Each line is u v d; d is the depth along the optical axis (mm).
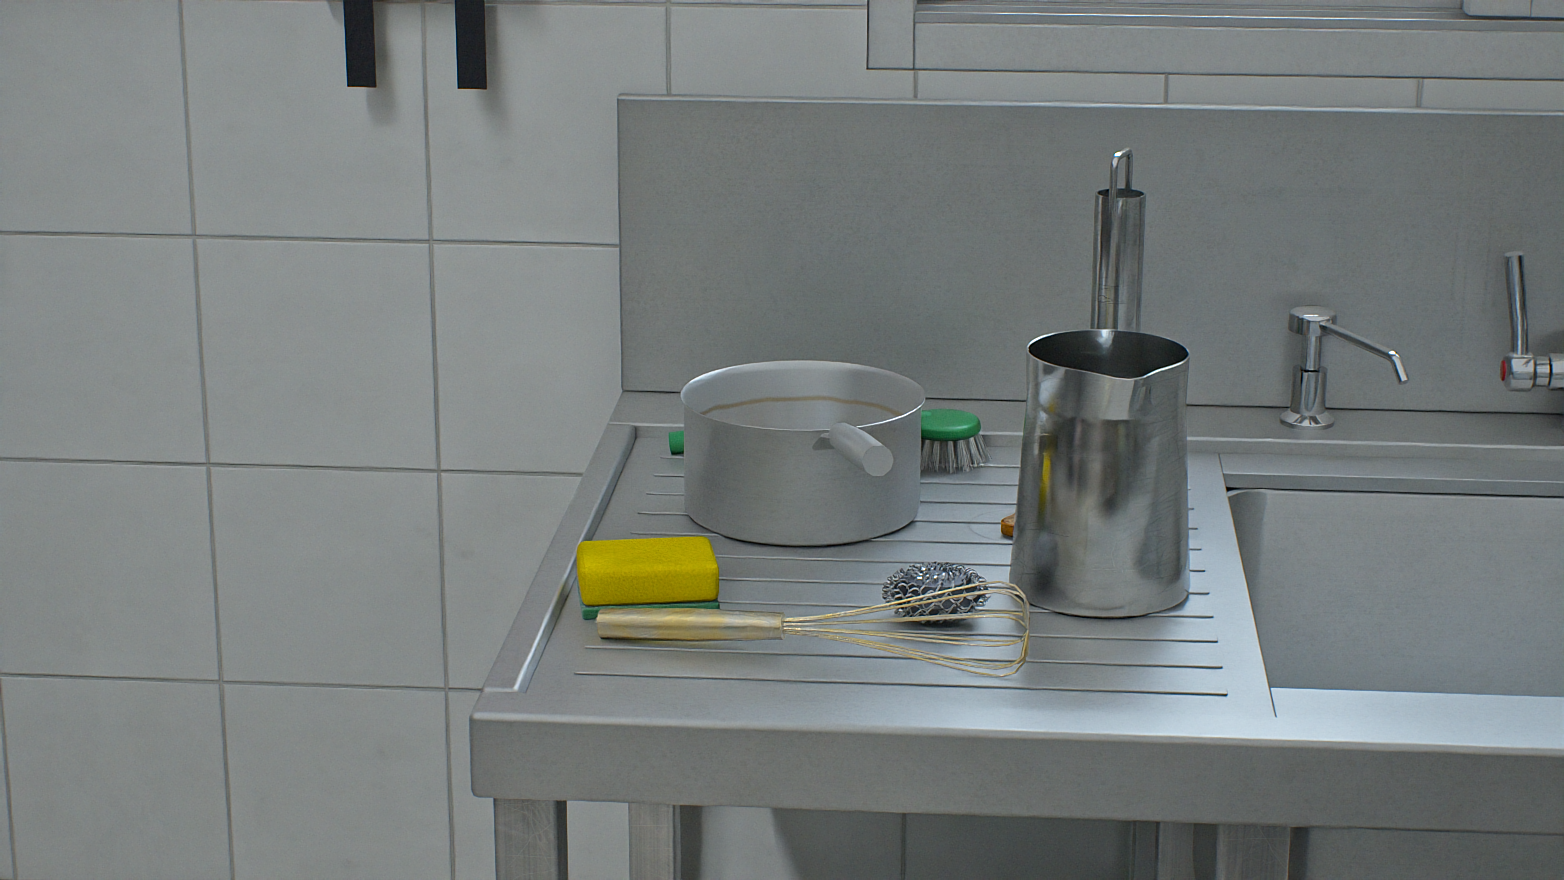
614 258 2352
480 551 2438
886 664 1816
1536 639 2217
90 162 2362
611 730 1703
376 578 2453
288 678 2487
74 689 2506
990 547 2030
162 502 2447
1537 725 1725
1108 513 1872
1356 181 2261
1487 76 2256
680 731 1700
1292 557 2213
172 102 2342
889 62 2290
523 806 1745
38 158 2365
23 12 2329
